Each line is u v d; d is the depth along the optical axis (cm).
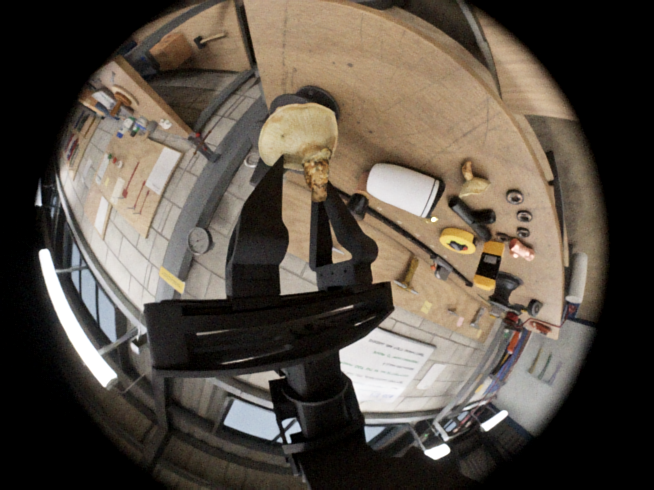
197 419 86.9
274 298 5.9
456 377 101.0
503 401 105.5
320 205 11.5
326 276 11.0
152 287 69.6
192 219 62.3
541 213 11.4
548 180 27.1
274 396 7.0
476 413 146.8
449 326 89.1
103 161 52.7
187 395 89.6
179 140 67.9
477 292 73.9
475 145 13.7
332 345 5.7
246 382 78.5
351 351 83.0
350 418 7.8
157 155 64.3
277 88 20.7
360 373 84.6
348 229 9.7
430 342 92.3
